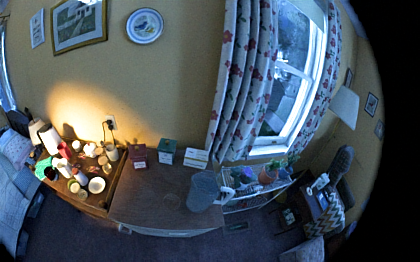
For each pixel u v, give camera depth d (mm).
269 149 805
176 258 582
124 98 608
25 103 620
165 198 439
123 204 393
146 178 518
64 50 424
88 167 578
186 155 562
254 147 835
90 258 401
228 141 596
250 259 437
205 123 677
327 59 268
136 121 685
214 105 501
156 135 737
